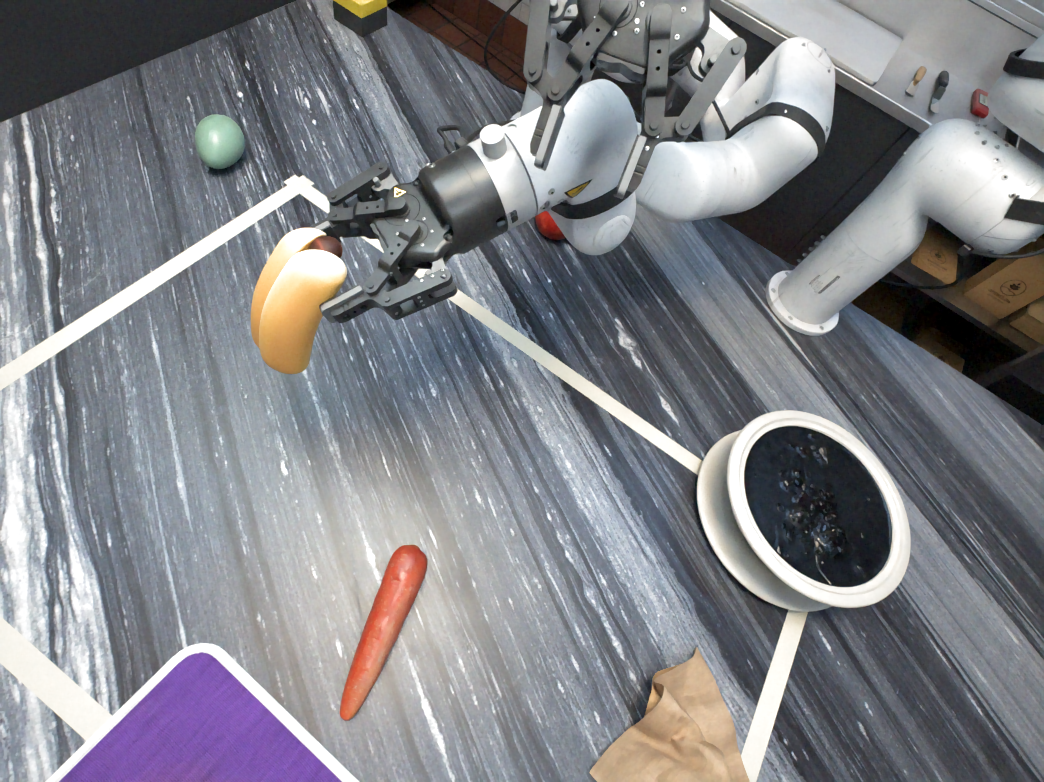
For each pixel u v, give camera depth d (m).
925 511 0.716
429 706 0.493
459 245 0.422
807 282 0.780
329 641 0.500
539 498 0.609
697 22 0.308
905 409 0.796
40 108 0.716
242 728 0.454
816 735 0.553
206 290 0.642
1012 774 0.577
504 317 0.718
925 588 0.661
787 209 1.546
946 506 0.728
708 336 0.780
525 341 0.707
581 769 0.495
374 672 0.473
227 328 0.625
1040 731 0.606
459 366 0.668
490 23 2.524
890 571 0.572
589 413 0.676
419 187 0.431
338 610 0.513
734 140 0.599
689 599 0.591
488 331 0.702
